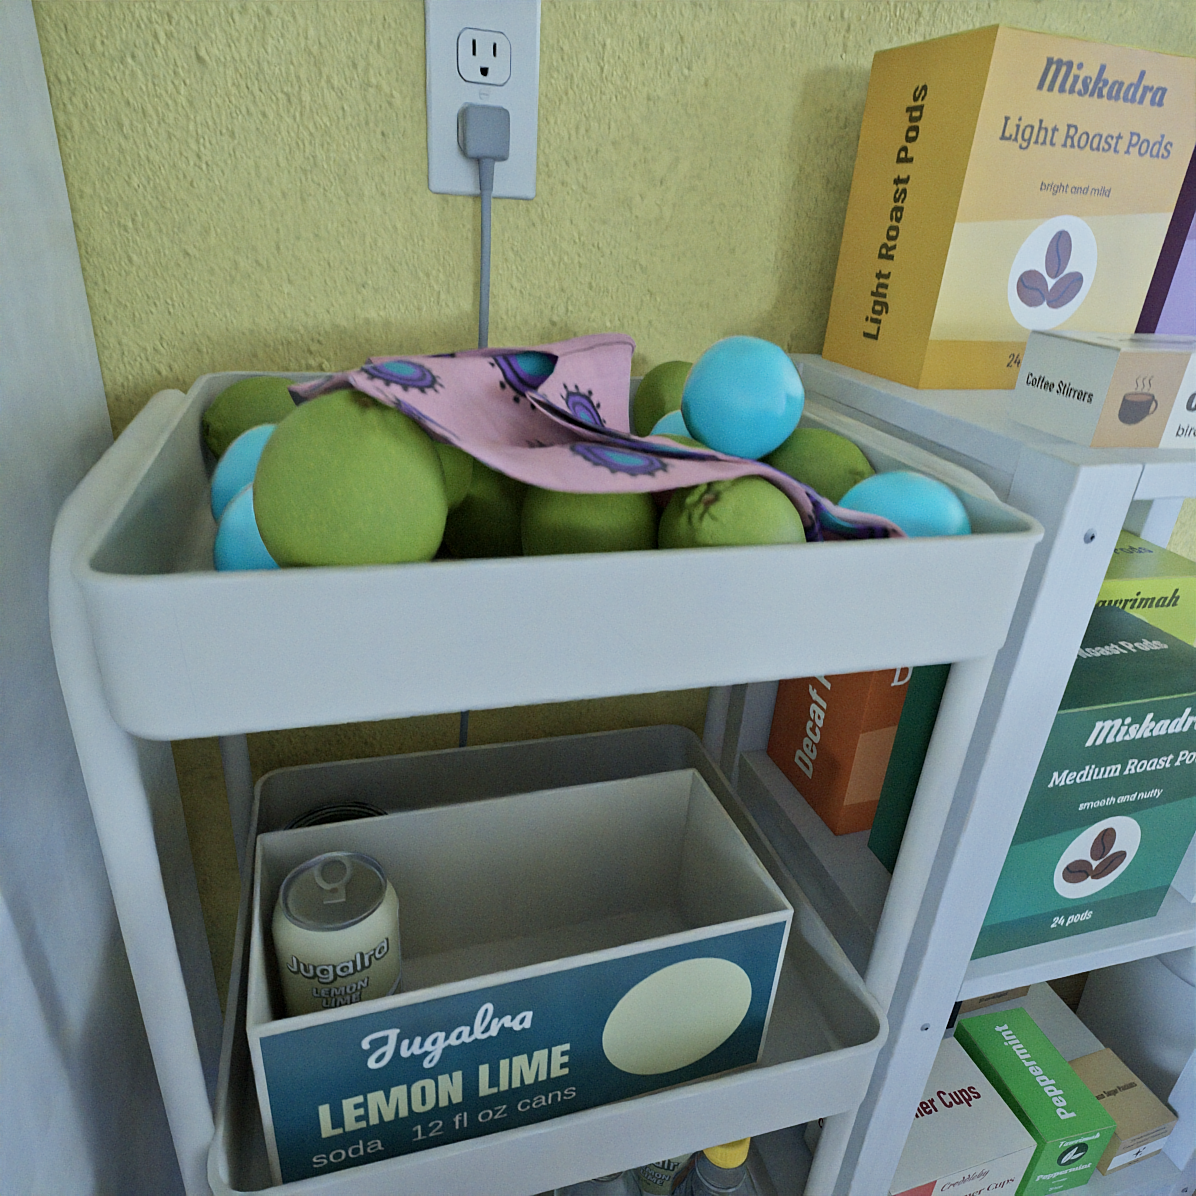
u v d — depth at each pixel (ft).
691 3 1.762
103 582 0.791
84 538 0.918
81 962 1.274
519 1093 1.456
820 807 2.196
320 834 1.605
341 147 1.697
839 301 1.960
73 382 1.422
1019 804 1.542
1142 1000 2.975
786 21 1.827
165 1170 1.663
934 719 1.836
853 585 1.042
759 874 1.583
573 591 0.934
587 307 1.971
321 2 1.589
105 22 1.514
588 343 1.327
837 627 1.064
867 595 1.055
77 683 0.911
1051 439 1.382
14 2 1.264
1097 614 1.943
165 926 1.096
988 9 1.935
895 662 1.119
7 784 1.055
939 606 1.097
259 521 0.866
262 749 2.230
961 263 1.639
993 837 1.563
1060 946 1.855
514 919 1.862
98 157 1.595
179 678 0.850
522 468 0.925
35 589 1.191
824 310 2.141
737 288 2.052
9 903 1.038
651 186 1.895
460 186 1.772
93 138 1.580
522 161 1.784
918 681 1.878
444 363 1.207
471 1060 1.380
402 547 0.868
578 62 1.750
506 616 0.924
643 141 1.850
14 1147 1.007
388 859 1.682
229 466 1.163
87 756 0.952
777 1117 1.520
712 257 2.003
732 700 2.454
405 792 2.243
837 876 2.009
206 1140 1.274
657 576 0.957
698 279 2.016
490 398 1.258
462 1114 1.432
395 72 1.669
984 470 1.450
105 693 0.881
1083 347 1.347
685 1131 1.456
